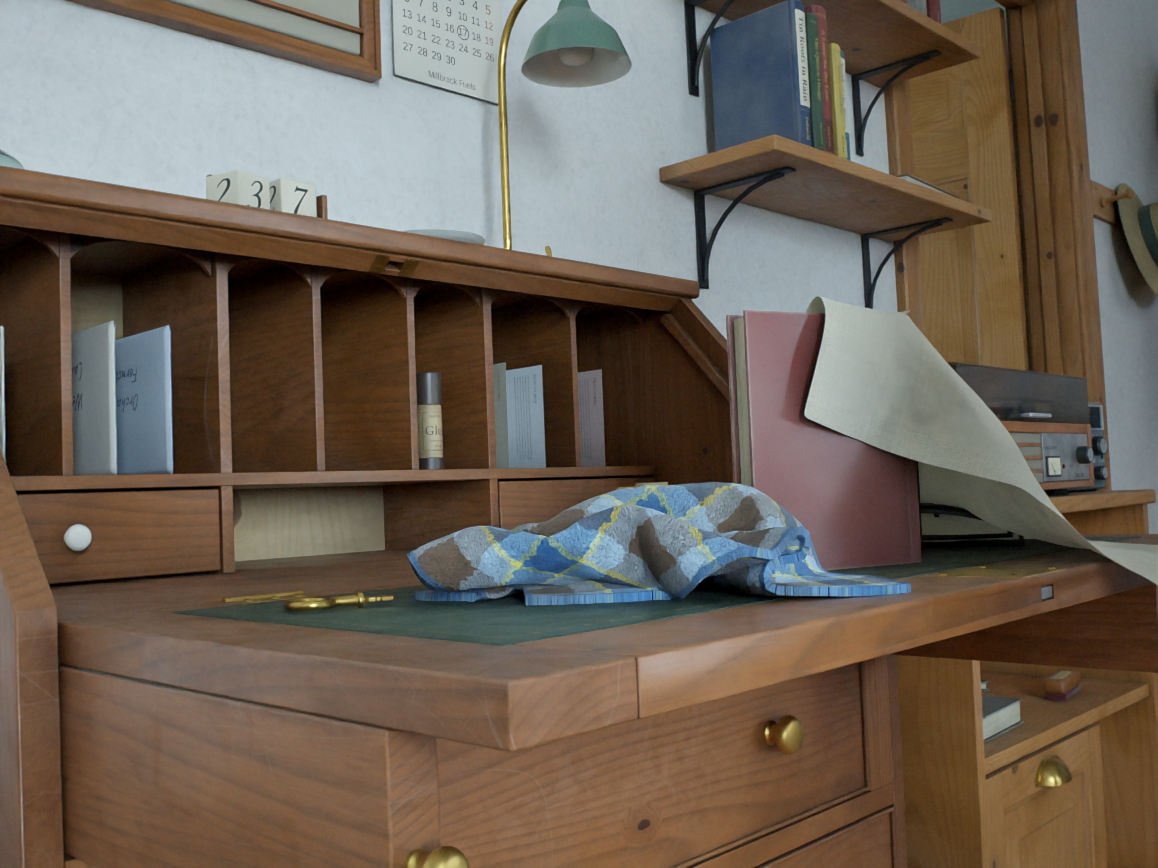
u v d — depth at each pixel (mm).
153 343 886
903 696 1369
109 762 494
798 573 560
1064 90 2801
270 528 1111
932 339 2981
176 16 1088
